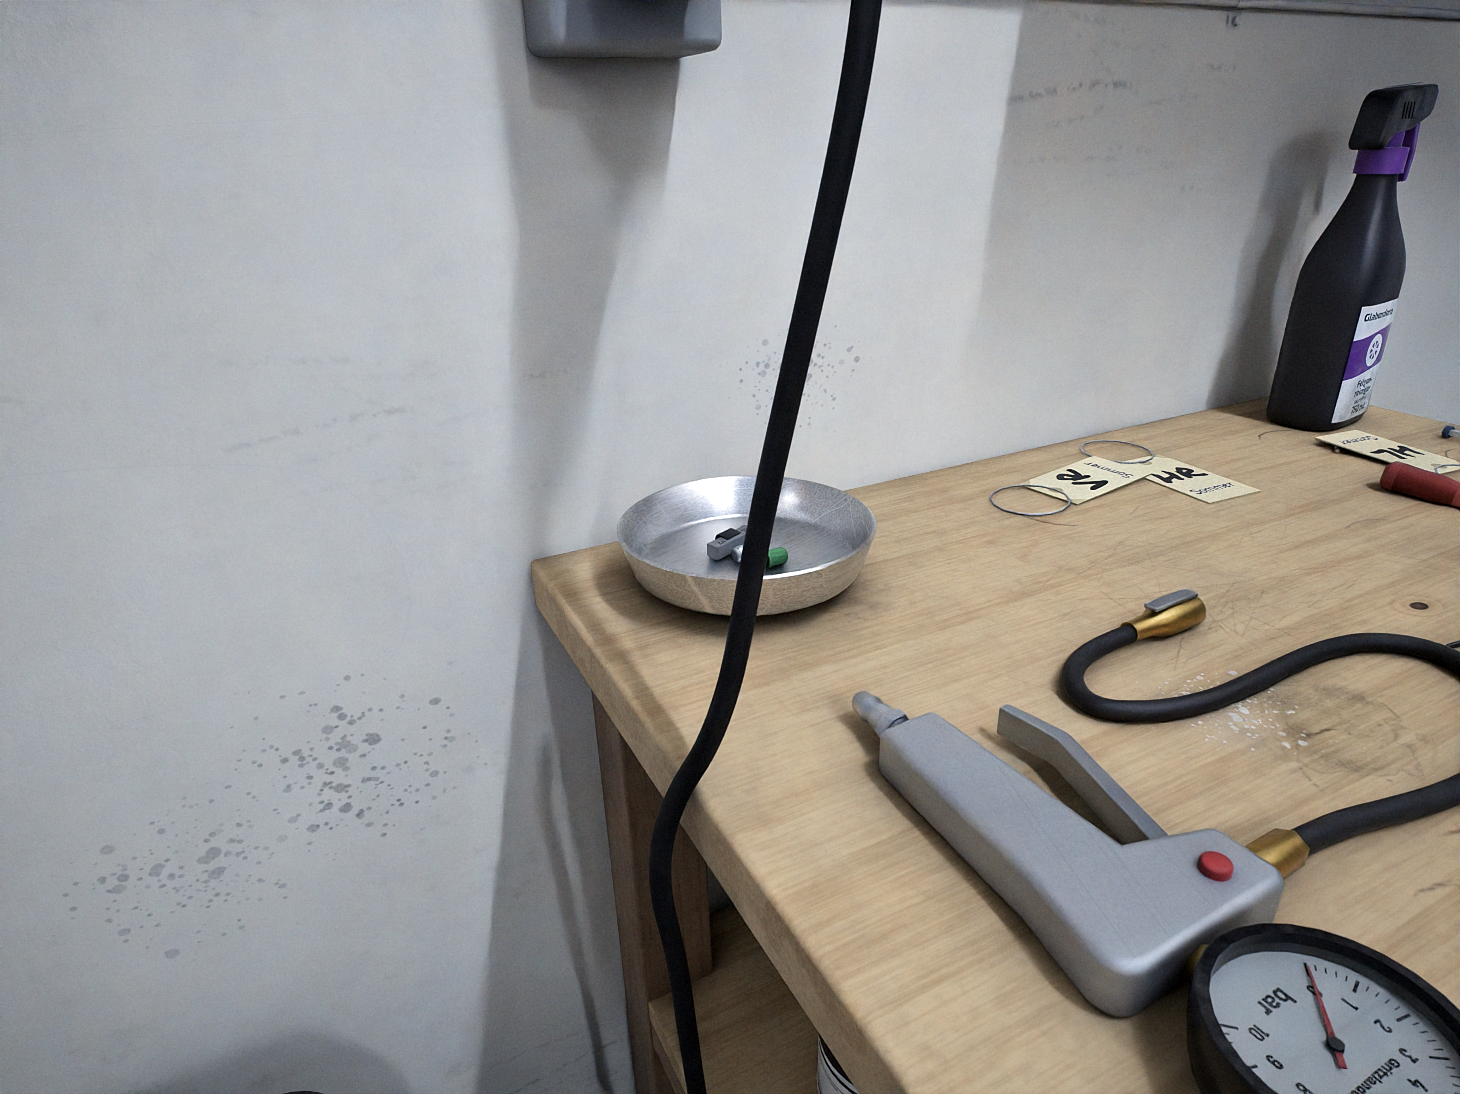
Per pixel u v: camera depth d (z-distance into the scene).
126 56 0.394
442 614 0.559
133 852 0.526
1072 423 0.754
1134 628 0.444
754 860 0.327
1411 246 0.881
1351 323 0.708
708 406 0.591
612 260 0.526
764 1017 0.669
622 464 0.578
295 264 0.453
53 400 0.428
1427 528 0.571
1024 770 0.368
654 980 0.678
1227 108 0.703
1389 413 0.792
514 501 0.553
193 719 0.514
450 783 0.607
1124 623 0.449
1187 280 0.754
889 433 0.668
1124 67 0.643
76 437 0.438
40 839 0.500
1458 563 0.526
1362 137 0.670
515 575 0.572
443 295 0.491
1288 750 0.375
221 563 0.489
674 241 0.539
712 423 0.597
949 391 0.680
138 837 0.524
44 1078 0.553
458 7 0.444
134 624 0.481
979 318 0.667
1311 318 0.724
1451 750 0.372
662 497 0.556
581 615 0.498
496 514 0.551
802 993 0.304
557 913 0.694
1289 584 0.508
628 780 0.594
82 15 0.383
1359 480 0.649
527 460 0.547
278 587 0.508
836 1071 0.573
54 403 0.429
